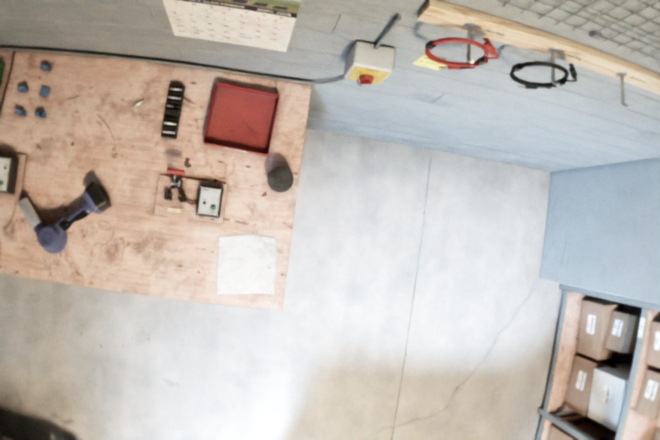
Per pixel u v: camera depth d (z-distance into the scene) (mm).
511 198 2443
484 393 2424
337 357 2269
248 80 1416
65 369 2015
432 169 2356
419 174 2343
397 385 2328
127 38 1194
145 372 2092
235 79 1408
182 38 1175
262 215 1427
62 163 1308
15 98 1273
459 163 2384
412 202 2336
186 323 2131
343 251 2271
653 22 715
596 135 1578
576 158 2029
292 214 1444
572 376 2395
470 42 848
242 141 1411
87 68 1319
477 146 2123
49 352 2000
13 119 1273
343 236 2271
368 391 2299
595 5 725
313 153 2242
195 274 1389
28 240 1287
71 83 1310
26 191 1285
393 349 2322
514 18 844
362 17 953
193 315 2138
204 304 2147
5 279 1957
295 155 1445
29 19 1050
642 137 1480
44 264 1298
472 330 2405
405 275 2331
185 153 1382
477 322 2410
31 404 1974
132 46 1260
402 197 2326
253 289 1423
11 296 1963
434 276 2361
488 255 2418
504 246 2436
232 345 2172
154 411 2099
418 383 2350
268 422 2205
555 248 2365
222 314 2163
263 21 1022
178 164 1378
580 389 2304
